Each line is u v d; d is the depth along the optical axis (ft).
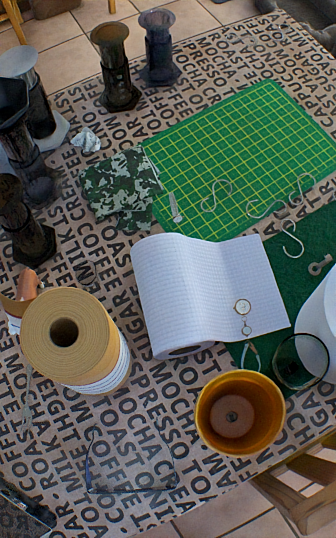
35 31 7.835
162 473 2.322
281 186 3.185
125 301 2.832
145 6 8.042
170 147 3.358
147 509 2.208
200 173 3.248
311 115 3.494
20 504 2.020
